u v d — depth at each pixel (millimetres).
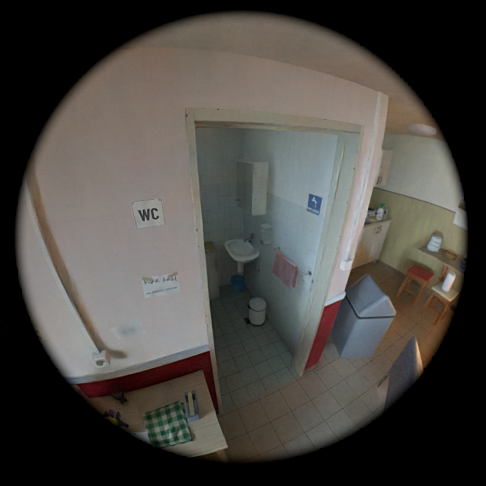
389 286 2853
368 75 625
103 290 684
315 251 1421
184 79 527
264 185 1870
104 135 507
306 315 1481
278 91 645
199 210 704
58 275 586
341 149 958
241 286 2723
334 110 760
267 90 630
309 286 1550
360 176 974
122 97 485
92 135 493
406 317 2278
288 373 1757
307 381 1678
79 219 564
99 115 480
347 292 1827
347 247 1172
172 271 768
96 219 586
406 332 2071
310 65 616
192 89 547
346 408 1424
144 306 781
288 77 637
